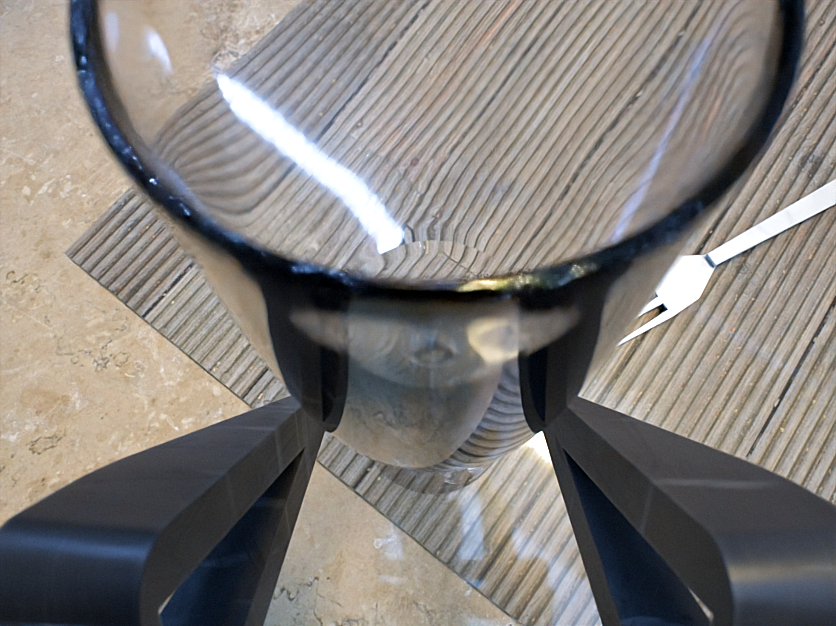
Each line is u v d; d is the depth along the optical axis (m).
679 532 0.078
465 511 0.236
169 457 0.094
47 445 0.249
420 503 0.237
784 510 0.075
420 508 0.236
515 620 0.226
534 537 0.232
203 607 0.102
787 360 0.253
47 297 0.270
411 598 0.229
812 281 0.264
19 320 0.267
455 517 0.235
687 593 0.103
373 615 0.227
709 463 0.091
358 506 0.240
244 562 0.108
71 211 0.284
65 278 0.273
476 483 0.239
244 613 0.101
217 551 0.110
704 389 0.250
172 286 0.267
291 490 0.121
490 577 0.228
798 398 0.248
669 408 0.247
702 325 0.258
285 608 0.228
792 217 0.266
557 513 0.235
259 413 0.119
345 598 0.229
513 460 0.242
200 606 0.102
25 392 0.256
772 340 0.256
